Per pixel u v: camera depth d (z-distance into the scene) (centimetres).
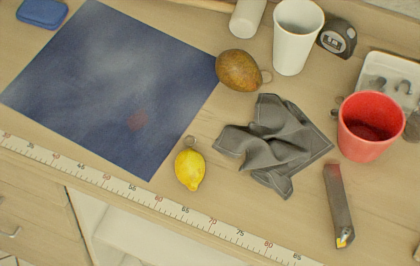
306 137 115.9
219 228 107.6
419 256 104.7
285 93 122.2
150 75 123.0
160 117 118.2
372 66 125.7
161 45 126.9
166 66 124.3
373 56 125.1
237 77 116.7
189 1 129.3
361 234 108.0
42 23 127.5
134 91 121.0
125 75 122.8
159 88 121.6
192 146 115.6
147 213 108.8
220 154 114.9
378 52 124.2
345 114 113.4
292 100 121.4
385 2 123.9
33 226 150.6
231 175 112.9
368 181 113.2
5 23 128.6
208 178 112.4
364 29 129.2
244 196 110.9
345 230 104.5
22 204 140.2
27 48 125.6
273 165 110.9
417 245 106.7
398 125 109.5
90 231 145.4
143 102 119.8
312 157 115.0
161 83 122.2
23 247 170.8
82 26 128.6
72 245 150.1
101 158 113.7
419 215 110.2
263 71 124.7
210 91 121.6
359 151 110.0
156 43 127.1
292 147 113.1
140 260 184.7
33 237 158.5
